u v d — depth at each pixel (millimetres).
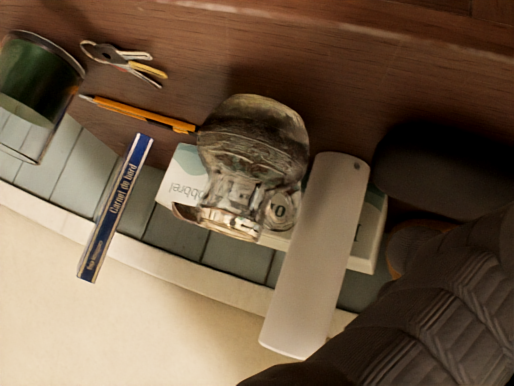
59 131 705
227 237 568
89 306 559
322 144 308
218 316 526
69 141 691
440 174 211
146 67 275
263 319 514
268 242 418
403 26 170
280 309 268
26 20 277
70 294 572
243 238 273
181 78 283
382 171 230
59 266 595
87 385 503
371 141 274
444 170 210
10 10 270
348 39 182
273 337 259
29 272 598
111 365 514
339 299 504
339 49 191
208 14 200
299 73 224
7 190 656
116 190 431
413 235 94
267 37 202
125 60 269
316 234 284
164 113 366
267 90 256
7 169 690
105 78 334
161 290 555
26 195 644
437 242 51
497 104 184
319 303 265
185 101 321
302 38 193
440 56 169
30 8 257
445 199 221
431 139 217
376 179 240
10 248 623
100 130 520
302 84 234
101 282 573
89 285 574
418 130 223
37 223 636
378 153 237
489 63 160
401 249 94
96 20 244
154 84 303
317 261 275
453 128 220
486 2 182
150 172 636
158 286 558
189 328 524
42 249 613
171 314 537
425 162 212
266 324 272
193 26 215
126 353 519
